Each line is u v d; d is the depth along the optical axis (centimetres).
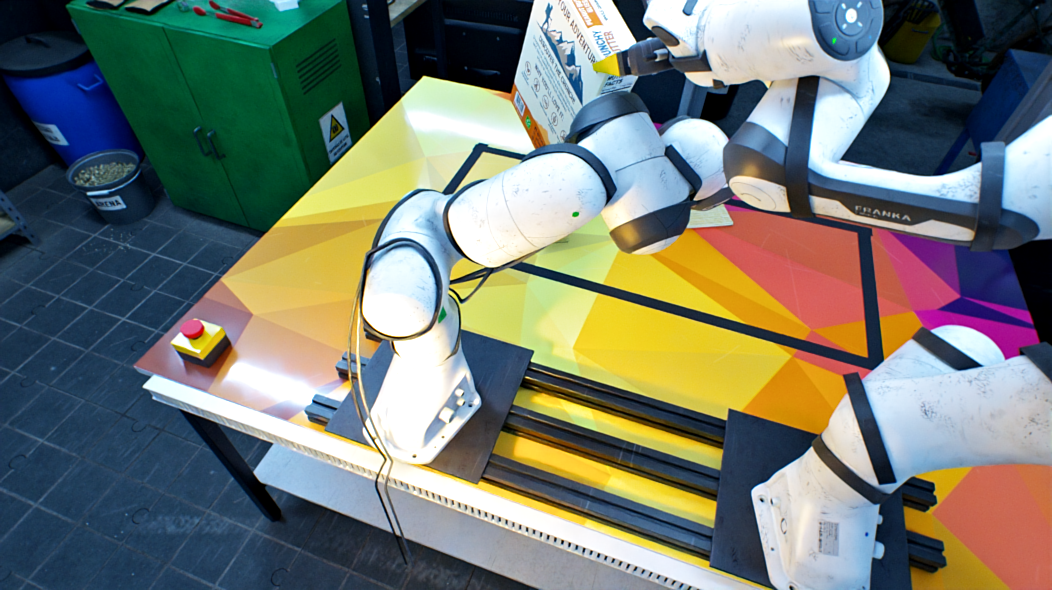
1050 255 187.6
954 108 357.0
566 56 84.3
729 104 334.5
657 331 123.8
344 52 217.7
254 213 245.6
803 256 141.5
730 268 137.8
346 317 123.8
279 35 187.0
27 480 180.3
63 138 263.3
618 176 71.4
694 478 97.0
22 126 274.5
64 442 189.4
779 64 50.1
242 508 176.4
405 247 76.4
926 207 45.9
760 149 52.8
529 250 73.4
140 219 265.1
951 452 59.6
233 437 192.4
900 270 139.1
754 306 129.6
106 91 265.4
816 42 46.2
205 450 189.0
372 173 159.2
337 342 119.2
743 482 96.1
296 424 106.3
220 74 195.6
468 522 153.0
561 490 95.6
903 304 131.4
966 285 136.3
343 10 210.5
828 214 53.9
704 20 56.0
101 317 225.5
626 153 71.0
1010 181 42.8
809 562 81.7
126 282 238.5
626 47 77.9
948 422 59.1
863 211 50.2
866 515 80.9
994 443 57.1
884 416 61.8
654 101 197.5
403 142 170.1
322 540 170.7
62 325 222.3
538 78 94.9
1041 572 92.2
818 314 128.6
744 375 116.6
